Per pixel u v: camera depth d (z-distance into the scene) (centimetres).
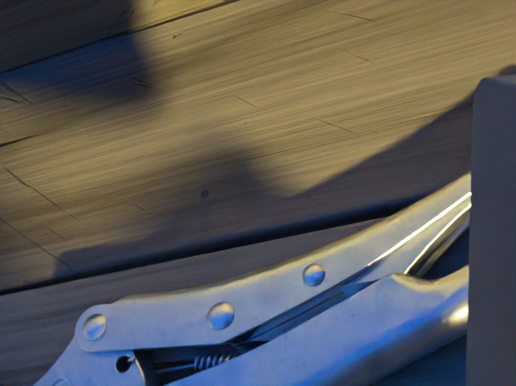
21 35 34.9
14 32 34.7
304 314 24.4
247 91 30.7
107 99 33.7
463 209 23.3
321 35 30.3
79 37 35.0
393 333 22.3
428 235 23.4
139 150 31.7
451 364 23.2
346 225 26.6
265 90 30.3
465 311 21.9
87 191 32.0
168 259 29.6
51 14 33.8
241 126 30.1
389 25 29.2
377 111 27.8
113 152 32.3
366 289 23.2
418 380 23.4
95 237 30.8
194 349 26.1
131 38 34.7
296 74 30.0
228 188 29.1
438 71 27.5
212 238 28.5
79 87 34.7
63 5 33.3
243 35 32.0
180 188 30.0
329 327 23.1
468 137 25.9
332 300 24.2
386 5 29.6
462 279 22.2
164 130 31.6
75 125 33.8
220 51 32.1
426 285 22.6
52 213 32.2
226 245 28.6
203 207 29.2
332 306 23.4
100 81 34.3
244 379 23.5
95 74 34.7
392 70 28.3
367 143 27.4
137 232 30.0
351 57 29.3
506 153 7.4
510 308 7.8
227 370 23.8
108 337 26.0
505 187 7.6
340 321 23.1
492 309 8.3
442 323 22.0
